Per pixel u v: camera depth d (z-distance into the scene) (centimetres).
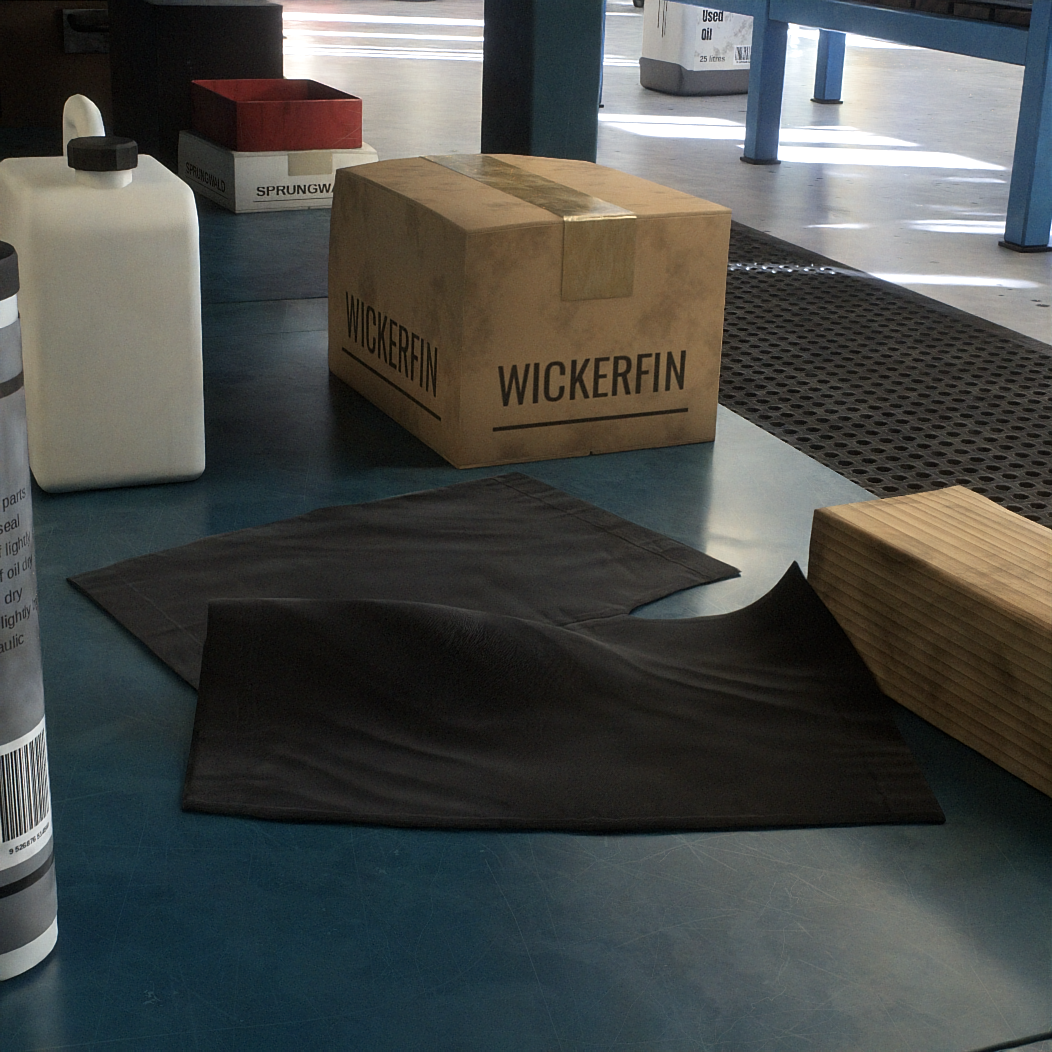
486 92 149.8
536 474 109.7
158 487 105.2
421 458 111.9
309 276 158.9
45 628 85.7
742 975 60.8
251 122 184.0
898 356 242.7
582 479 109.1
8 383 53.2
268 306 148.2
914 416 216.0
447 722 76.6
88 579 90.9
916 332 255.8
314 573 92.8
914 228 336.0
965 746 77.4
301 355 133.9
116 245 99.2
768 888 66.0
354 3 800.7
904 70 607.6
